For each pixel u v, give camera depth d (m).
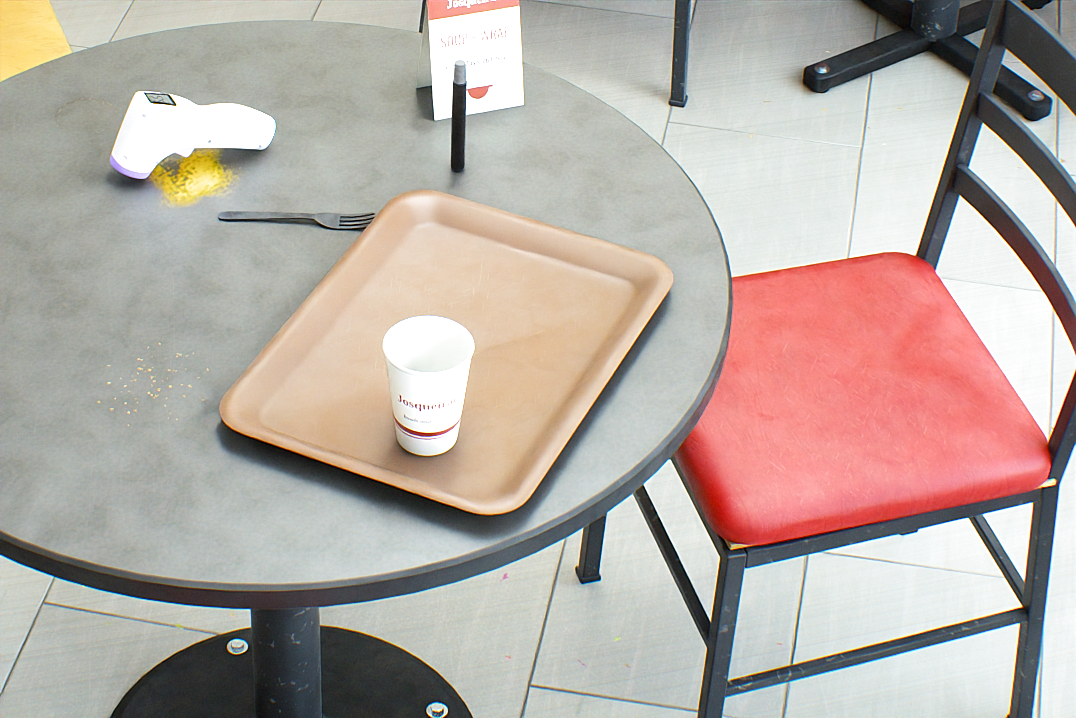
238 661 3.068
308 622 2.787
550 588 3.210
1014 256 3.779
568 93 2.785
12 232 2.570
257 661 2.831
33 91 2.777
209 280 2.511
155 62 2.825
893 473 2.710
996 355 3.591
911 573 3.233
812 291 2.959
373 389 2.377
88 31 4.255
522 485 2.246
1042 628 2.905
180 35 2.871
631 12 4.321
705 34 4.266
